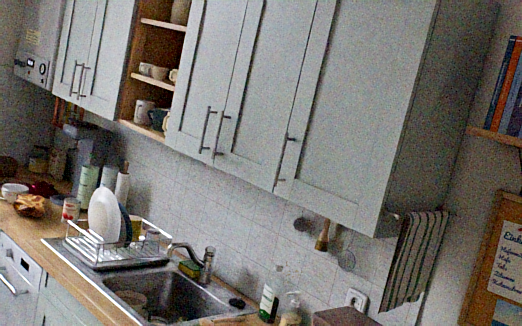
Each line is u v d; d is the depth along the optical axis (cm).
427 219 161.0
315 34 172.8
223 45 202.5
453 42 156.7
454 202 177.0
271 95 185.8
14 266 257.2
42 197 279.6
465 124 174.6
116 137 309.1
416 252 161.7
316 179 171.9
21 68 316.7
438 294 179.8
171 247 223.5
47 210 284.7
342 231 204.8
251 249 236.0
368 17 160.9
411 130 154.7
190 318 237.8
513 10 166.4
